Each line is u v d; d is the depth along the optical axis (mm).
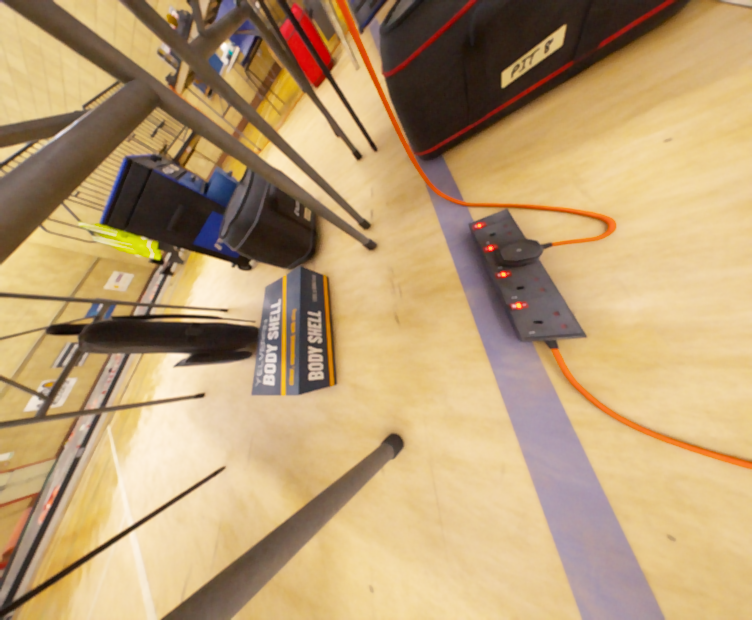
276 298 522
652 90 264
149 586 623
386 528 284
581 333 207
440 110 364
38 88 4514
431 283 370
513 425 238
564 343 236
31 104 4773
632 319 210
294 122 1632
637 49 291
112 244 2792
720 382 170
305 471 404
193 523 590
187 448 793
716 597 144
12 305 8891
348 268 540
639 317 208
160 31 209
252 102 5025
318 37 1283
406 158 544
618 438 191
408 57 302
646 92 267
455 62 304
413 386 327
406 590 249
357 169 696
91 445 2797
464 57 296
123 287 11886
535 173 321
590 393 211
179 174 742
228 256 906
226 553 464
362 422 362
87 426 4140
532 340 230
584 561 180
